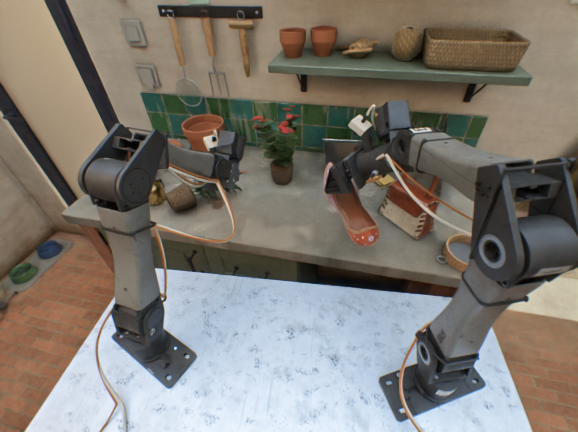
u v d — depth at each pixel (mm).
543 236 291
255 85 1113
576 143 999
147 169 456
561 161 302
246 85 1120
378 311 676
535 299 1676
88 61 1211
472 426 511
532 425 1238
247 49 995
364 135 604
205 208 978
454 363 456
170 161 513
